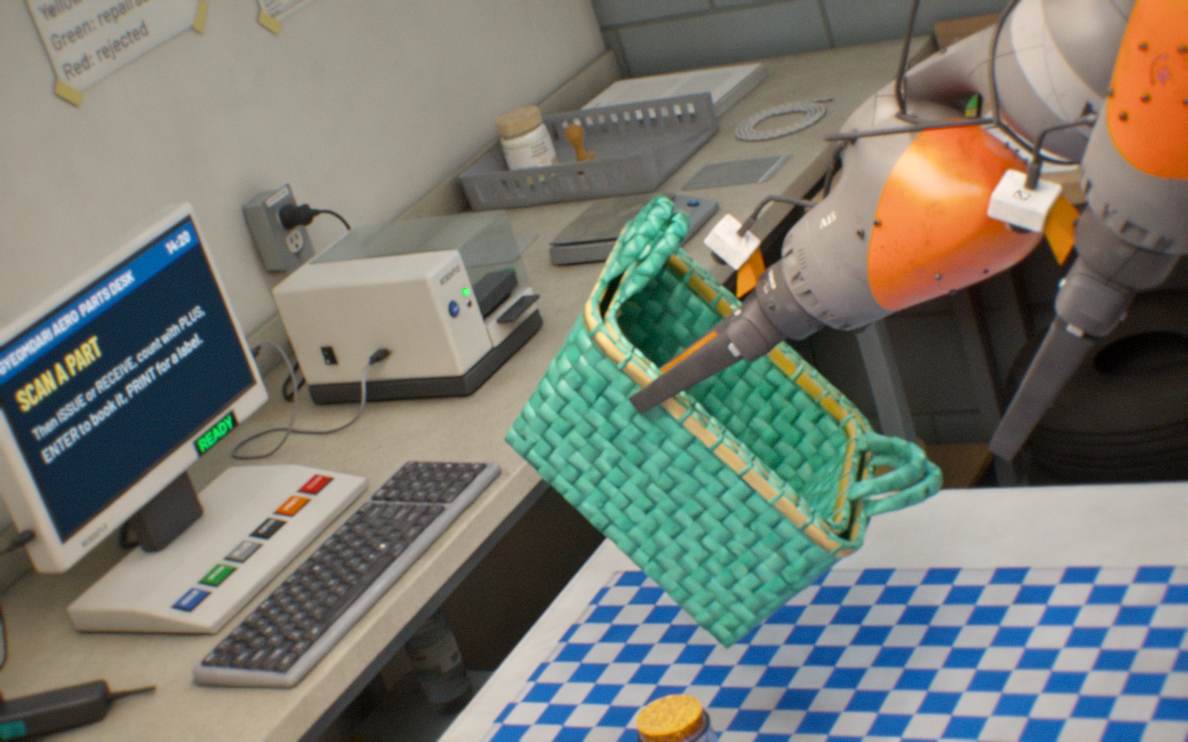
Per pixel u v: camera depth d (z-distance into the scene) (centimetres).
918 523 238.8
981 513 236.6
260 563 243.9
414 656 285.6
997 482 395.6
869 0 361.3
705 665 225.0
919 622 220.0
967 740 199.0
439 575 236.5
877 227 163.7
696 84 364.7
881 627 221.3
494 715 229.0
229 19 305.6
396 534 239.1
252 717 215.4
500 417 265.8
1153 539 221.0
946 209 160.2
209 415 255.2
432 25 346.3
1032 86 150.1
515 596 357.5
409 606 231.7
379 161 332.9
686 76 371.1
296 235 307.7
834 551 186.8
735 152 332.8
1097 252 132.2
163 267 250.0
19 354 230.9
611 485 190.3
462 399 275.0
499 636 353.0
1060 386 136.4
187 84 297.7
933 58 162.3
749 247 174.9
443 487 246.8
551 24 375.7
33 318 233.2
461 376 273.9
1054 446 326.6
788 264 170.9
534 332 287.0
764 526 187.4
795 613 229.1
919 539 235.5
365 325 276.9
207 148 300.4
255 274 307.4
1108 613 211.0
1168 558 216.9
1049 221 134.4
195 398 253.4
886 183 162.8
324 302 278.3
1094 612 211.9
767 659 222.4
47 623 251.0
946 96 165.9
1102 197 128.6
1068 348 133.7
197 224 255.6
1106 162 127.5
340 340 280.2
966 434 393.8
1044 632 211.4
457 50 351.8
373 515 244.9
